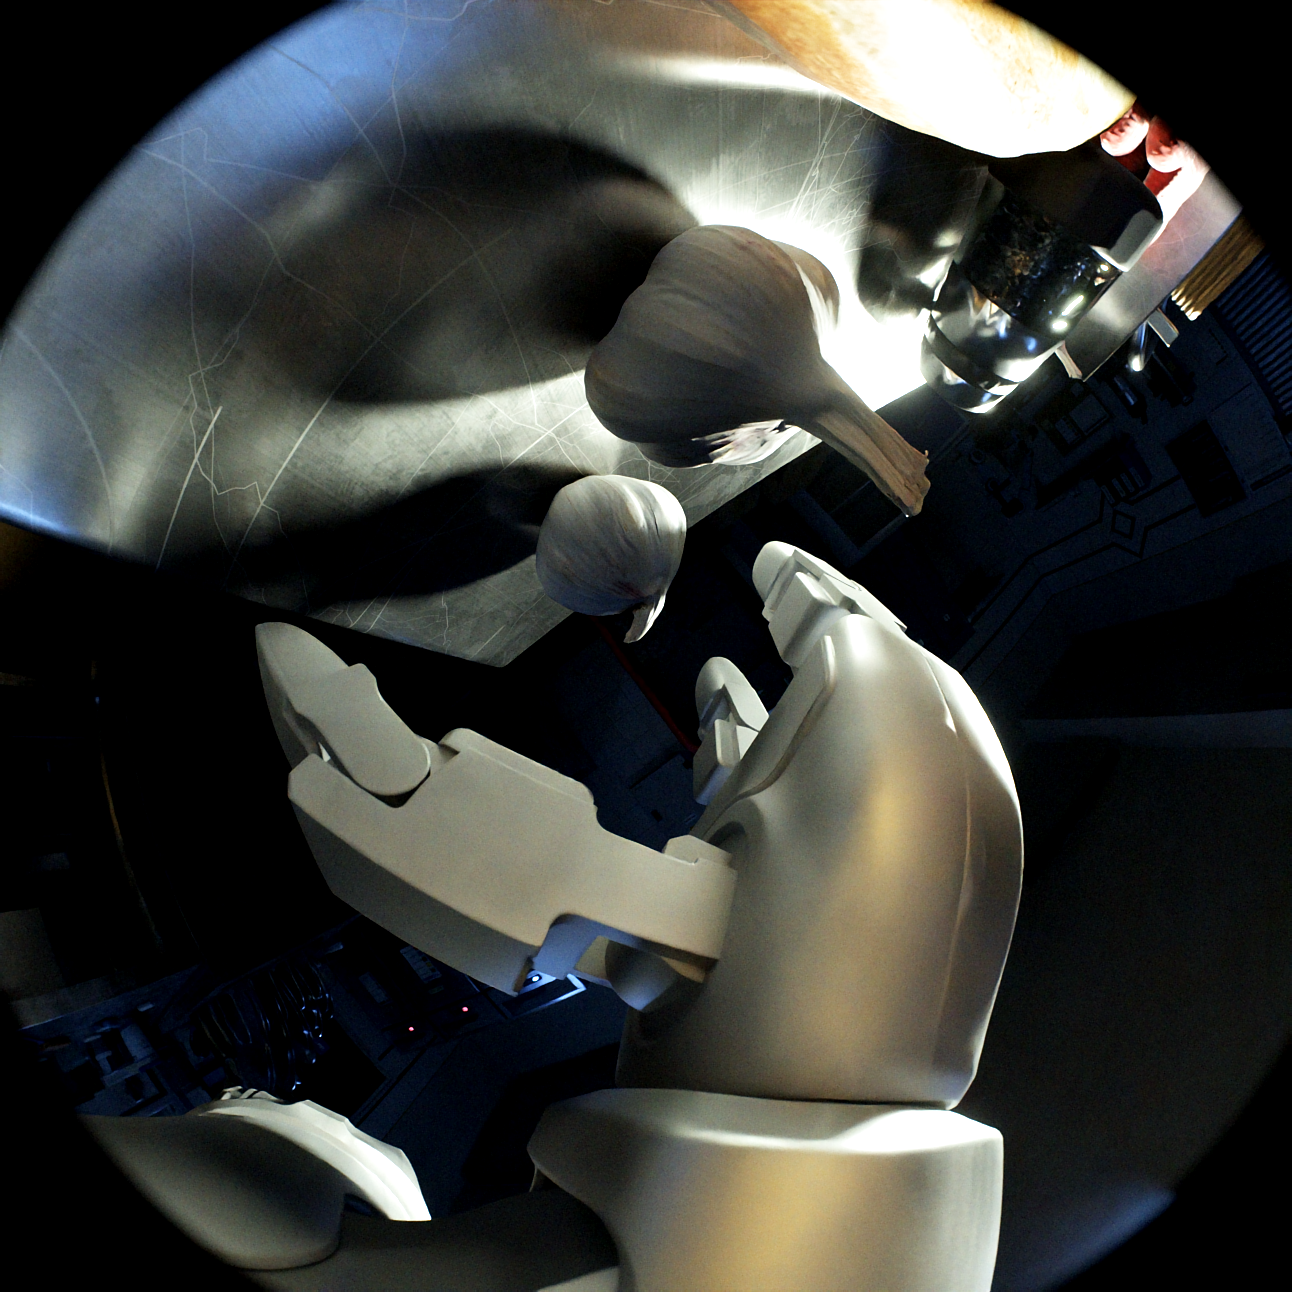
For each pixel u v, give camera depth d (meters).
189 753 0.542
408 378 0.057
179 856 0.395
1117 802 1.463
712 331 0.054
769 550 0.147
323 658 0.055
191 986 0.313
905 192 0.055
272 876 0.604
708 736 0.142
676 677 3.212
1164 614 1.698
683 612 3.263
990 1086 0.777
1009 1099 0.644
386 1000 2.095
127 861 0.268
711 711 0.164
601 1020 2.819
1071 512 2.236
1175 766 1.145
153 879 0.343
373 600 0.102
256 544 0.058
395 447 0.068
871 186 0.053
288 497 0.057
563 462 0.111
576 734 3.109
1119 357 0.850
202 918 0.369
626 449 0.124
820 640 0.072
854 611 0.093
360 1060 1.719
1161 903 0.744
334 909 0.711
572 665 3.169
